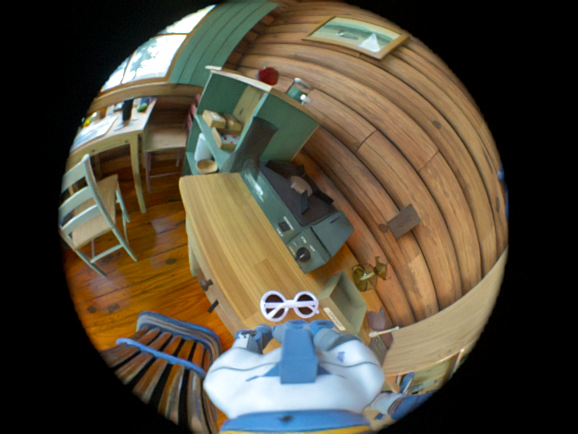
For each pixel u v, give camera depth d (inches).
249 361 2.01
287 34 12.92
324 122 19.54
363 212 19.45
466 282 6.52
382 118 13.19
